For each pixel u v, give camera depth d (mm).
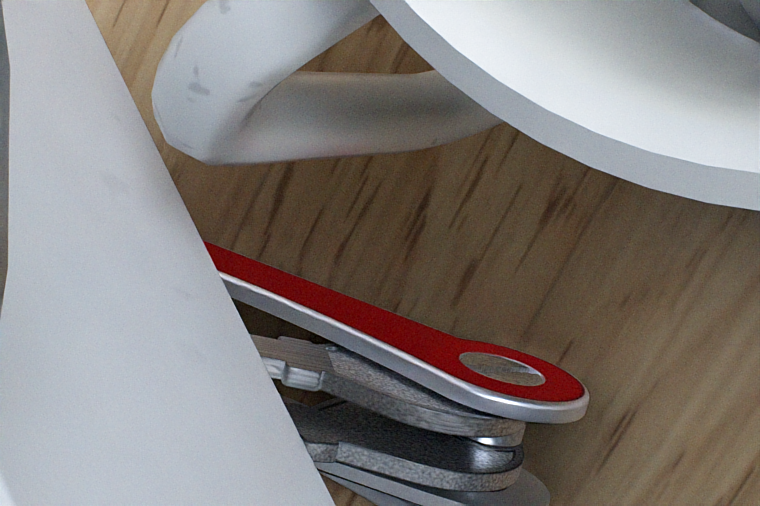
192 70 94
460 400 159
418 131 132
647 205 170
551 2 81
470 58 75
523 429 168
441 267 183
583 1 84
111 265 96
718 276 166
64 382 77
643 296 171
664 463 171
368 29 185
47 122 99
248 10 91
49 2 117
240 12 91
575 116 73
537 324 177
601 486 175
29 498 65
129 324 93
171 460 87
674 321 169
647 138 71
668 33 86
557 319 176
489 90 75
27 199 87
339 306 177
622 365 173
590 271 174
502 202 178
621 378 173
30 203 87
